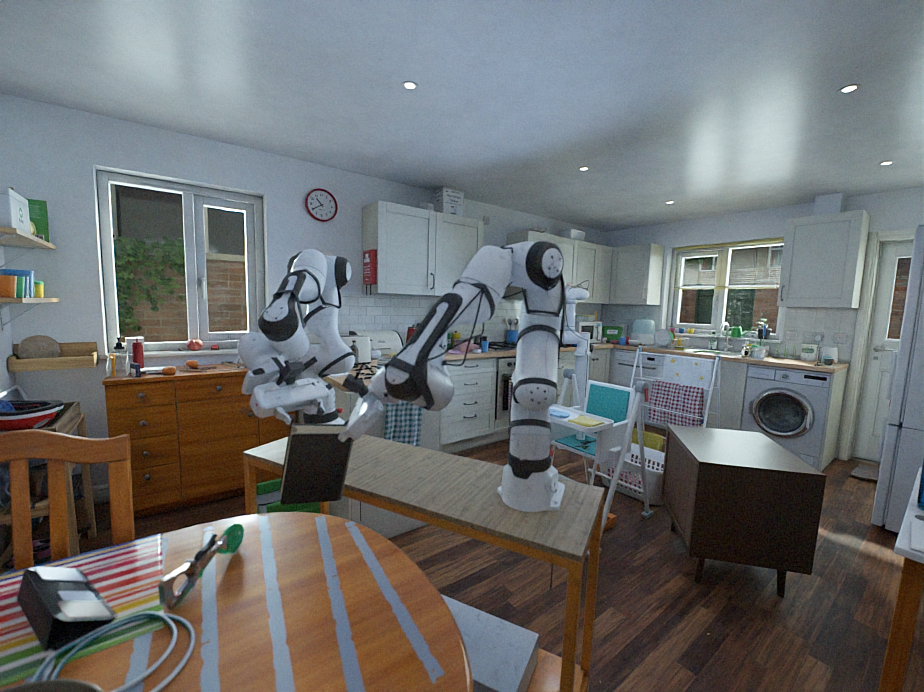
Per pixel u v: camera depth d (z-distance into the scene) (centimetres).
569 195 369.7
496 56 166.4
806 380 329.2
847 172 283.7
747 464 174.4
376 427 206.1
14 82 191.4
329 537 94.0
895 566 201.4
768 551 172.9
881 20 135.9
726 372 377.9
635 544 218.2
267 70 180.3
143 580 76.9
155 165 244.3
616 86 186.0
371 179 330.6
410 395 77.9
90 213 228.5
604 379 473.4
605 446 214.2
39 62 174.7
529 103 204.5
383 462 133.9
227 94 202.1
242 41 159.9
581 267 463.1
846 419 349.2
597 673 139.1
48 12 143.2
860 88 178.1
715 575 193.2
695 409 283.4
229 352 277.7
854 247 316.0
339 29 151.9
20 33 154.8
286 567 82.7
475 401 350.8
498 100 202.5
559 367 417.7
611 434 216.6
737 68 168.2
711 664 143.3
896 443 227.1
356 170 316.2
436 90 194.6
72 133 220.1
